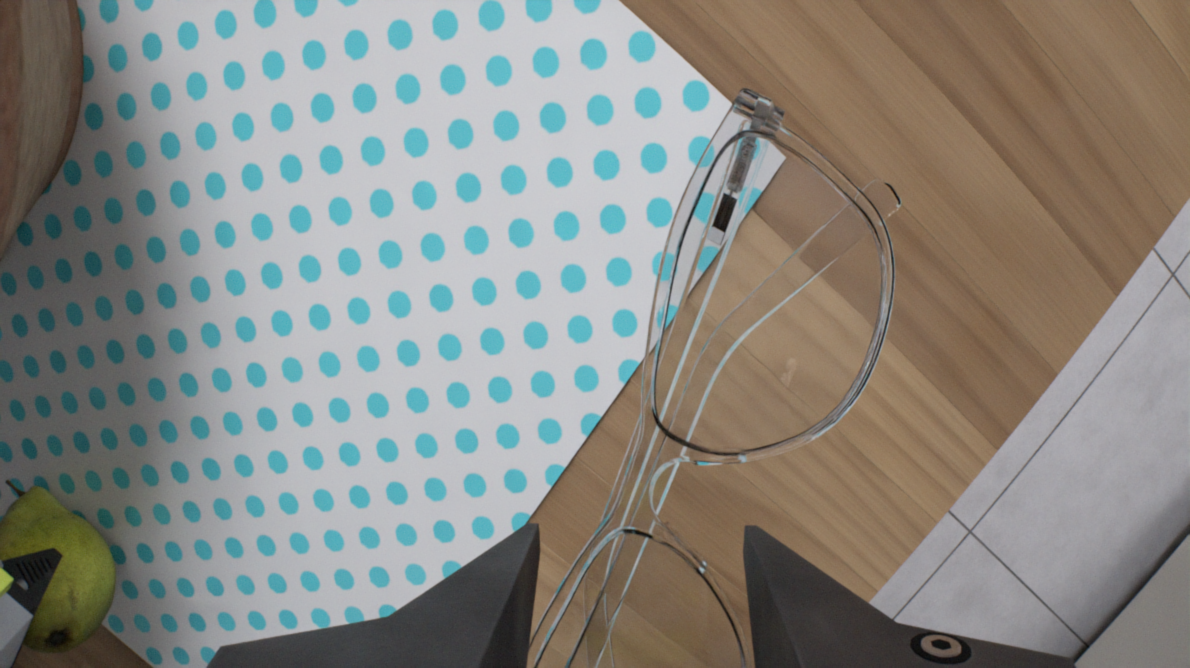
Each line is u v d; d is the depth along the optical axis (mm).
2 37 197
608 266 318
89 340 339
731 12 291
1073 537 1337
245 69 301
